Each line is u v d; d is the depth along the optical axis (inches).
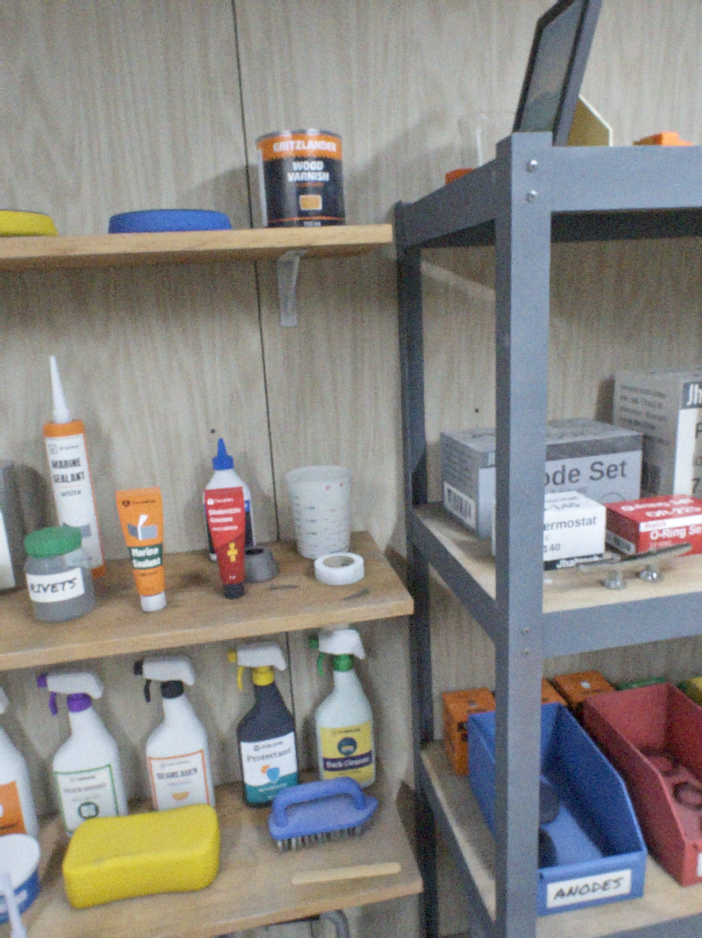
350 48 34.62
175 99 33.67
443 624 43.68
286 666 42.26
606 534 33.01
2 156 32.85
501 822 29.21
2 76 32.07
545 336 23.61
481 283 38.82
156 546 31.04
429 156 36.62
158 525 30.99
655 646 47.31
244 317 36.78
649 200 23.24
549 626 26.59
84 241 26.53
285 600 31.92
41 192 33.53
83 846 35.51
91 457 37.01
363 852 37.29
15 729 39.88
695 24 37.64
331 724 40.64
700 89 38.56
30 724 39.99
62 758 38.04
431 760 43.55
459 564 31.79
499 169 22.98
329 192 31.53
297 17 33.83
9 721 39.70
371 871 35.95
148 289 35.53
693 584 28.27
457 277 38.48
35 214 28.29
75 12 32.01
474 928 45.18
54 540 30.16
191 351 36.68
